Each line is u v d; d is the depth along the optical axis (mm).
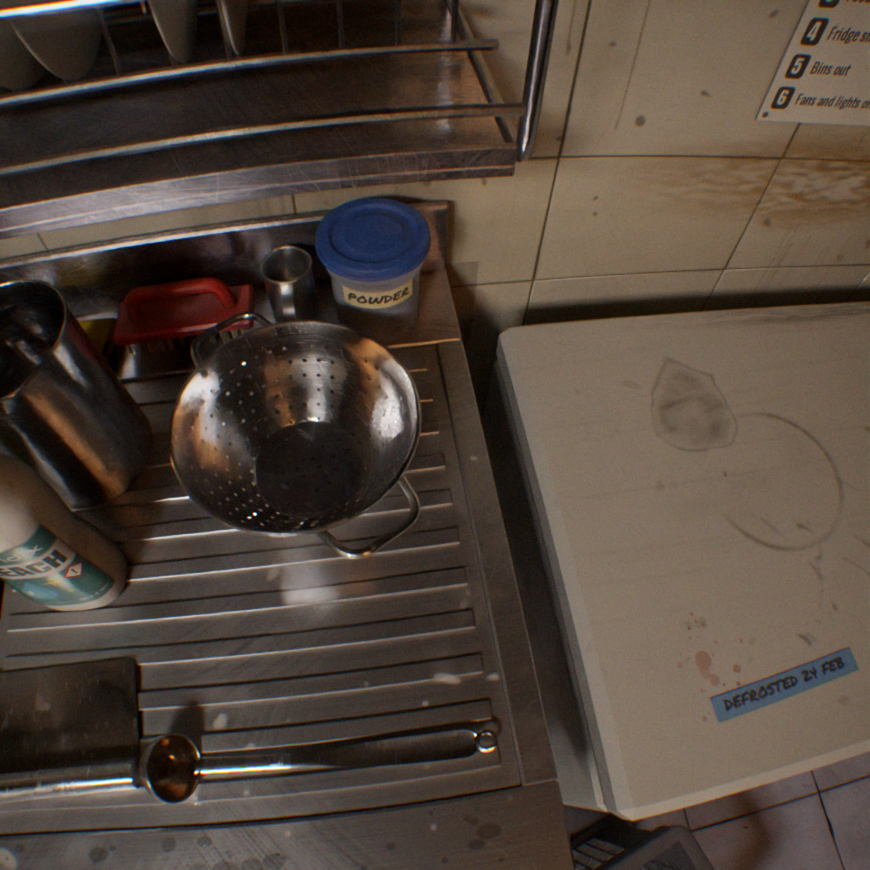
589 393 705
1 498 377
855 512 634
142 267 668
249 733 487
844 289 953
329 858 438
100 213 334
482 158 349
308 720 498
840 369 738
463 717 500
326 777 472
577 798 623
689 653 557
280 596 549
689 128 649
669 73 585
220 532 580
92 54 363
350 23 457
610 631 568
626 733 520
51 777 437
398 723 496
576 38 543
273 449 622
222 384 582
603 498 639
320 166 337
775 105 624
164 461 615
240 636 533
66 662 507
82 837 433
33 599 494
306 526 552
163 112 387
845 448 677
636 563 603
